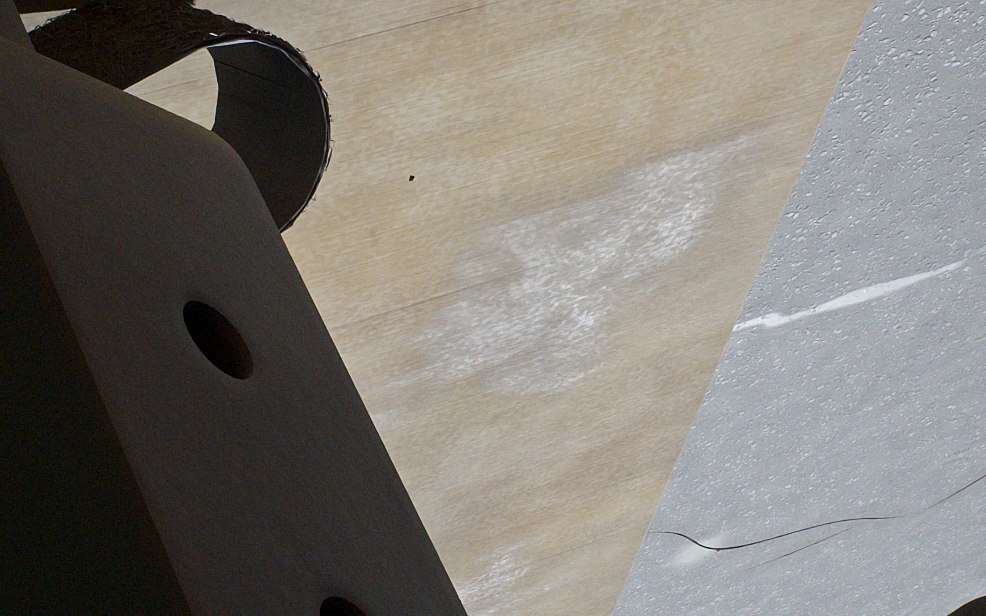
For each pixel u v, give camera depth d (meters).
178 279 0.053
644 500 0.552
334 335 0.406
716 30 0.369
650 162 0.399
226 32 0.281
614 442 0.509
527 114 0.367
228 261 0.057
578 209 0.403
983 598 0.141
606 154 0.390
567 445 0.499
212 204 0.058
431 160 0.367
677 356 0.482
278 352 0.055
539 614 0.594
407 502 0.056
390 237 0.383
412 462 0.471
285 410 0.054
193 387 0.050
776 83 0.394
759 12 0.370
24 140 0.052
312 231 0.370
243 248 0.058
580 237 0.413
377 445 0.057
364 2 0.320
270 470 0.051
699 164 0.408
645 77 0.373
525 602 0.580
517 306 0.427
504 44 0.346
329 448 0.054
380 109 0.347
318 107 0.293
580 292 0.434
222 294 0.055
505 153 0.375
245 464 0.050
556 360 0.457
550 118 0.371
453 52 0.342
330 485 0.053
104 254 0.051
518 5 0.338
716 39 0.372
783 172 0.426
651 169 0.402
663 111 0.385
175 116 0.061
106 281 0.050
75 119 0.055
